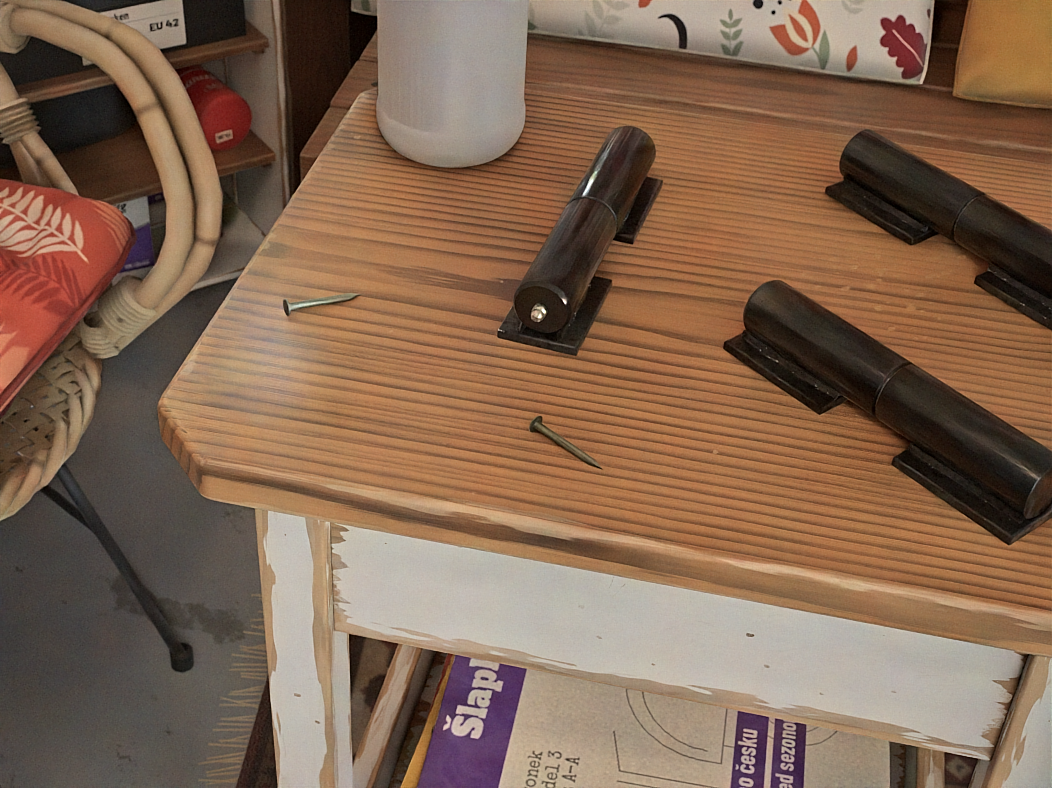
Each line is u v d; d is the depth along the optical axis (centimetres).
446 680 103.1
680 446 71.5
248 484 69.4
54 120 183.9
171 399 72.5
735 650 74.4
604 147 86.4
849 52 153.0
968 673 72.0
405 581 76.5
